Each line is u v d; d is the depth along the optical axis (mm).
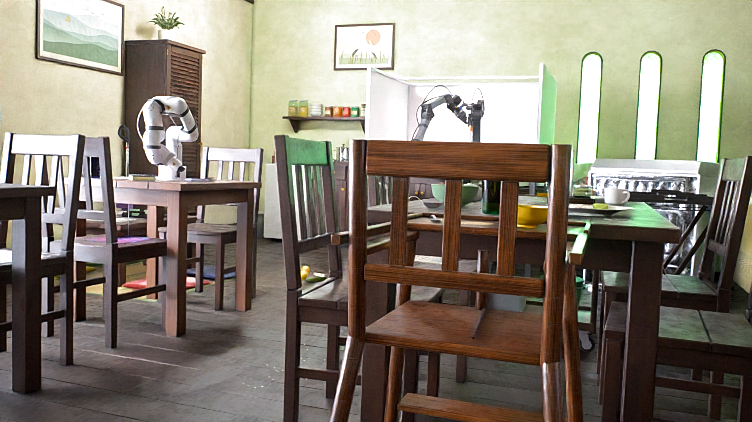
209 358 2784
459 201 1039
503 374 2718
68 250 2596
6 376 2459
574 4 6323
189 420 2116
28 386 2287
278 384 2492
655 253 1503
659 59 6160
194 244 4959
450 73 6769
